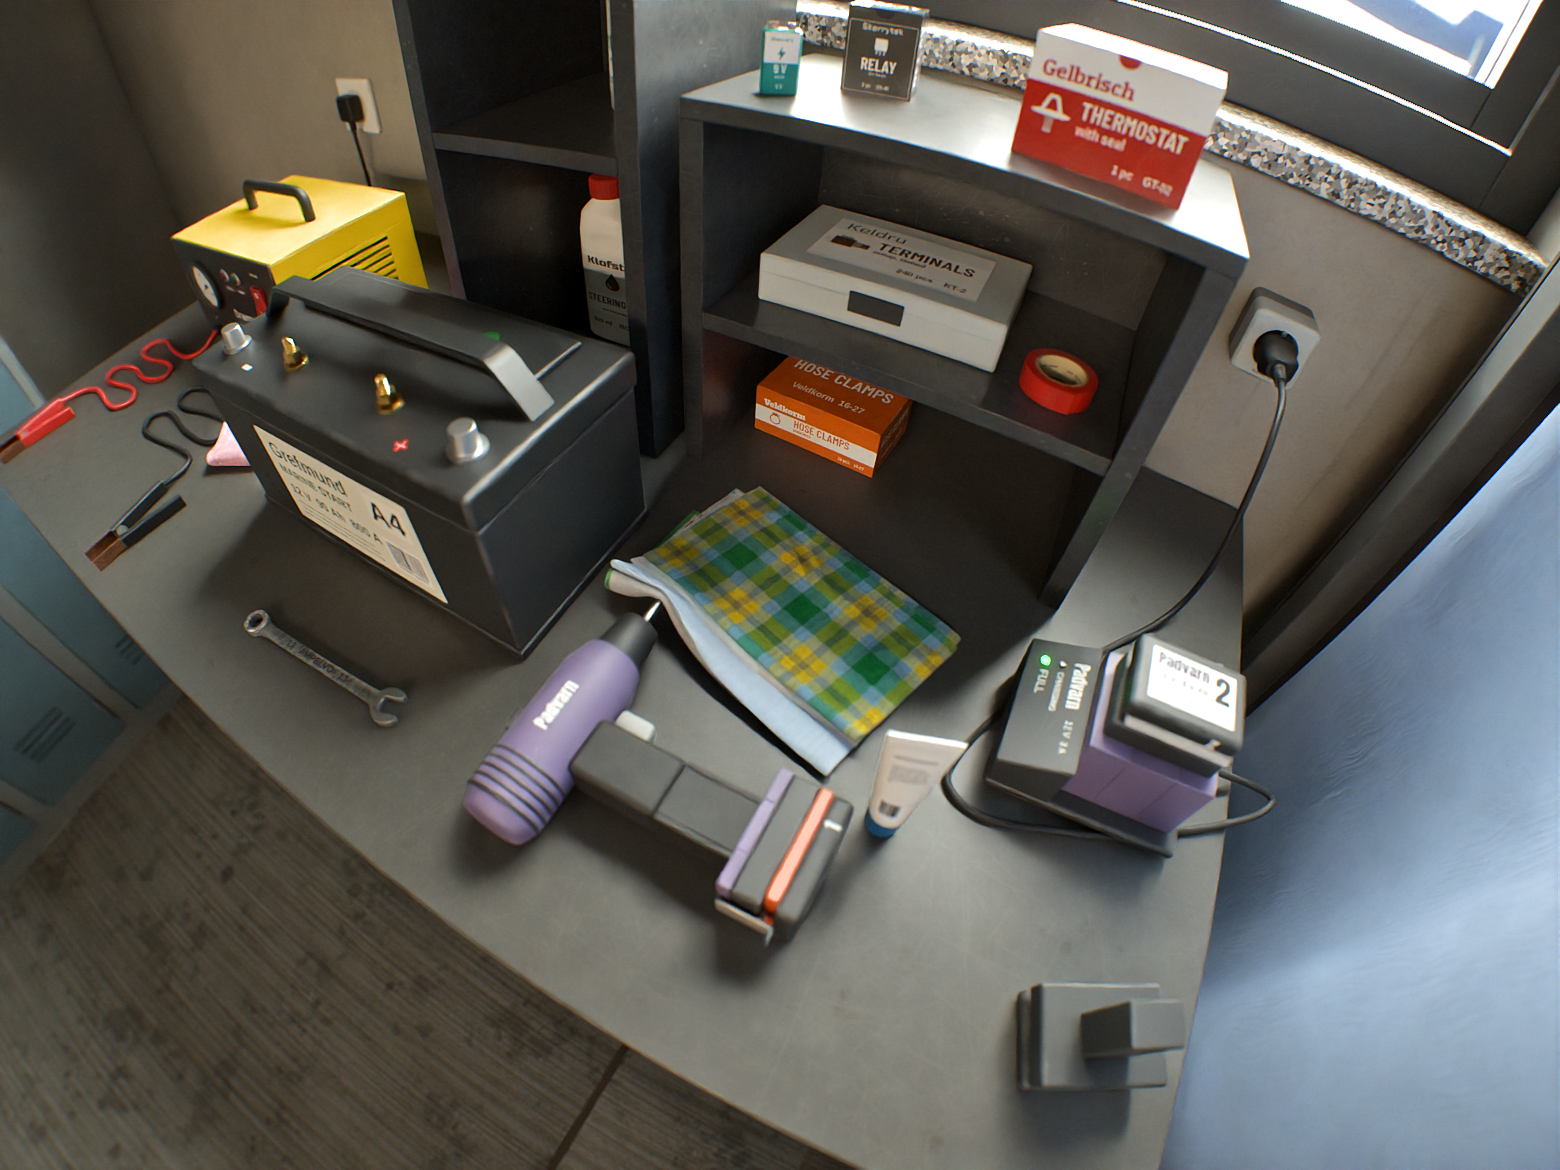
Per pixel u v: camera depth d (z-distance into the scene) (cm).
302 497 52.9
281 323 49.5
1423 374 48.8
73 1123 80.5
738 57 47.5
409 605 53.1
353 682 47.7
